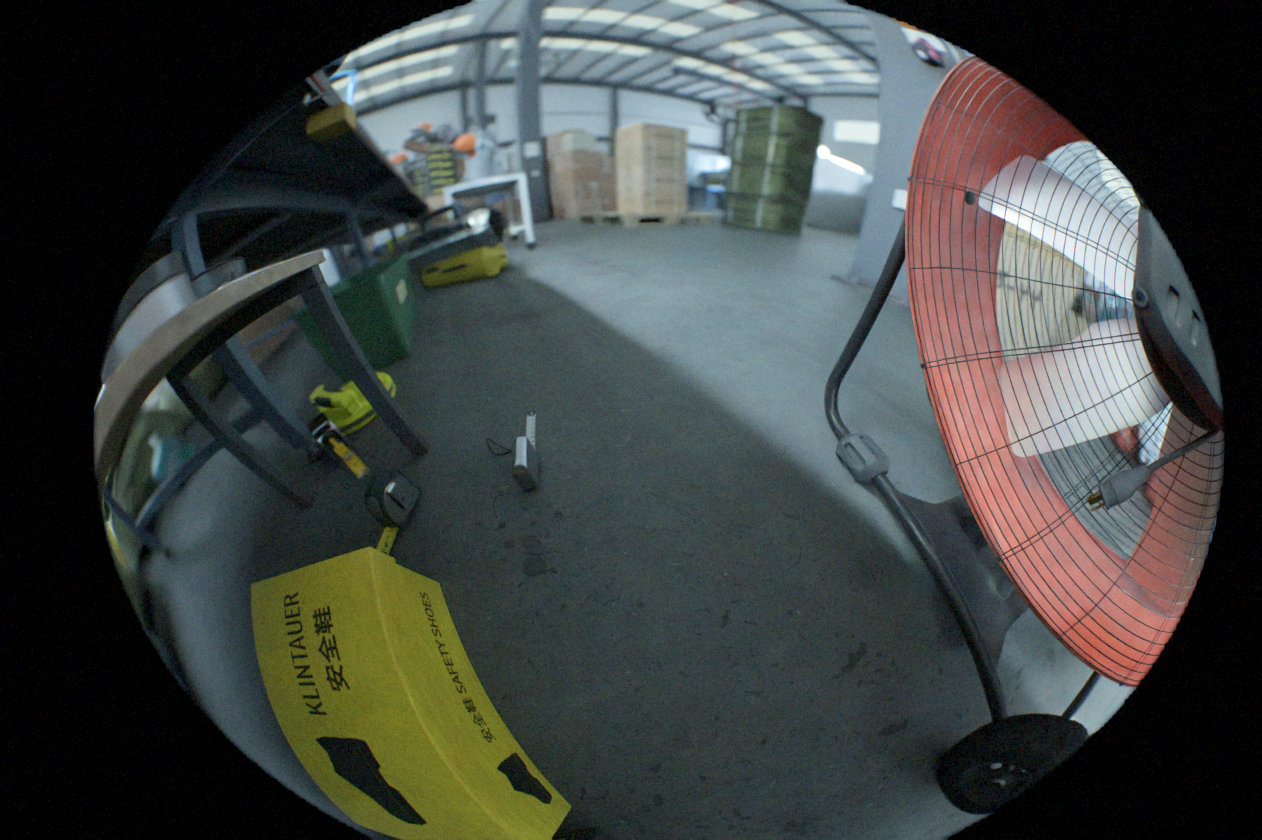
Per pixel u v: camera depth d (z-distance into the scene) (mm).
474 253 1006
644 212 2506
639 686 211
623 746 160
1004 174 92
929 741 109
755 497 367
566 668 222
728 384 525
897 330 770
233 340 177
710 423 456
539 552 313
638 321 703
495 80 4020
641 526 340
